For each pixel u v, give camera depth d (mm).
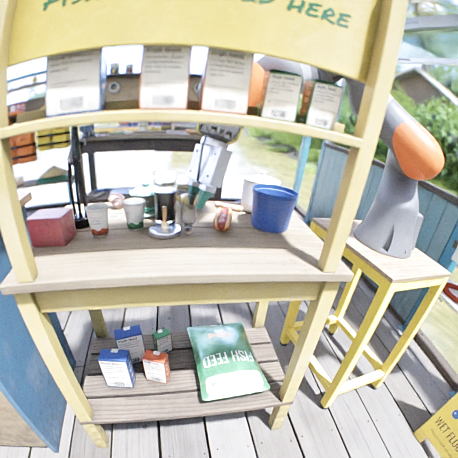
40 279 473
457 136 5686
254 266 603
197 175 615
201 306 1721
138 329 977
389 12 264
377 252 929
